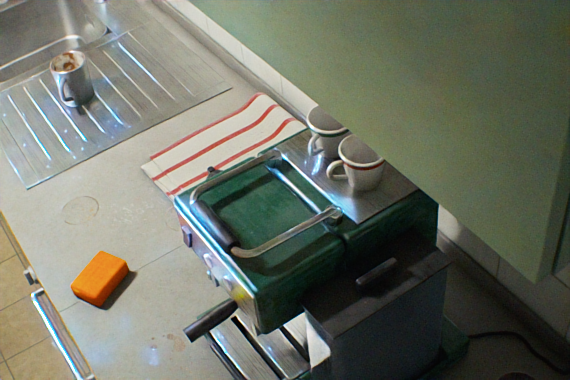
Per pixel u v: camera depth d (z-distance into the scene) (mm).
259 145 1510
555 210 498
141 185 1493
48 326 1519
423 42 531
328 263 944
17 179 1544
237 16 777
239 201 1005
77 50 1850
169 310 1275
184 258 1352
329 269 952
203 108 1641
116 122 1637
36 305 1561
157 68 1761
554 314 1111
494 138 513
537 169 488
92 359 1218
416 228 1016
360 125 666
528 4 424
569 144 457
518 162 502
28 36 2135
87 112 1672
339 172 1020
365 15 577
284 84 1552
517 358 1141
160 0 1921
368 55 601
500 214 547
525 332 1171
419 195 982
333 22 622
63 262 1372
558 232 521
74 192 1499
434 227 1041
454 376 1132
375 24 572
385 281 951
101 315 1280
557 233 521
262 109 1565
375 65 599
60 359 2320
